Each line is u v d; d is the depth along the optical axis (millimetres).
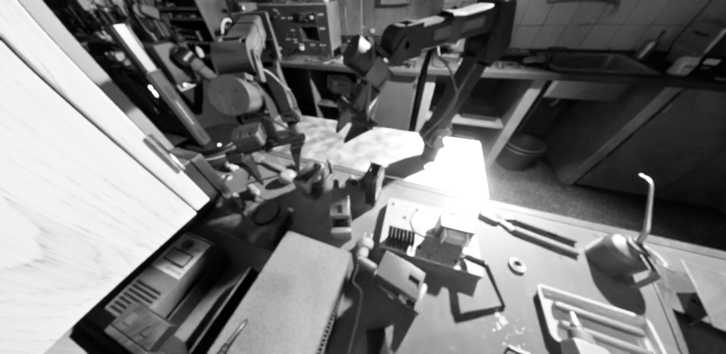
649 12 1277
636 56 1284
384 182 623
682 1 1203
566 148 1685
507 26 429
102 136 151
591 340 239
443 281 412
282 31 1771
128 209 173
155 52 1346
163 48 1366
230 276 427
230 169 687
